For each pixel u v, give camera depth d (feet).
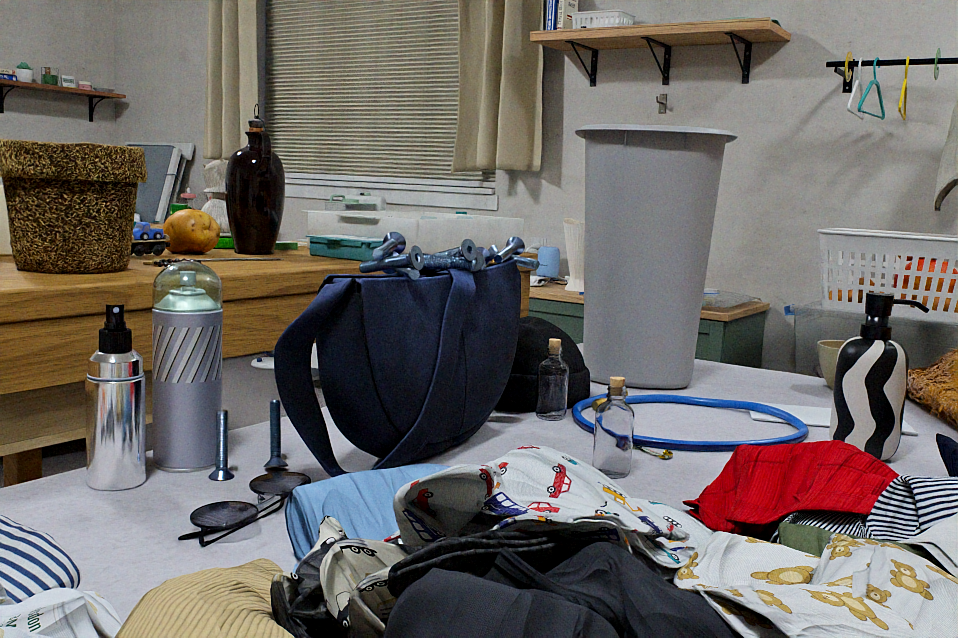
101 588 2.062
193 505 2.603
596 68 11.223
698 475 3.116
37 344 3.173
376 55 13.269
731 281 10.555
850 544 1.657
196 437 2.874
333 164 13.912
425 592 1.239
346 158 13.832
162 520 2.481
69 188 3.484
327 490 2.299
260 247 4.844
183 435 2.858
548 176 11.743
